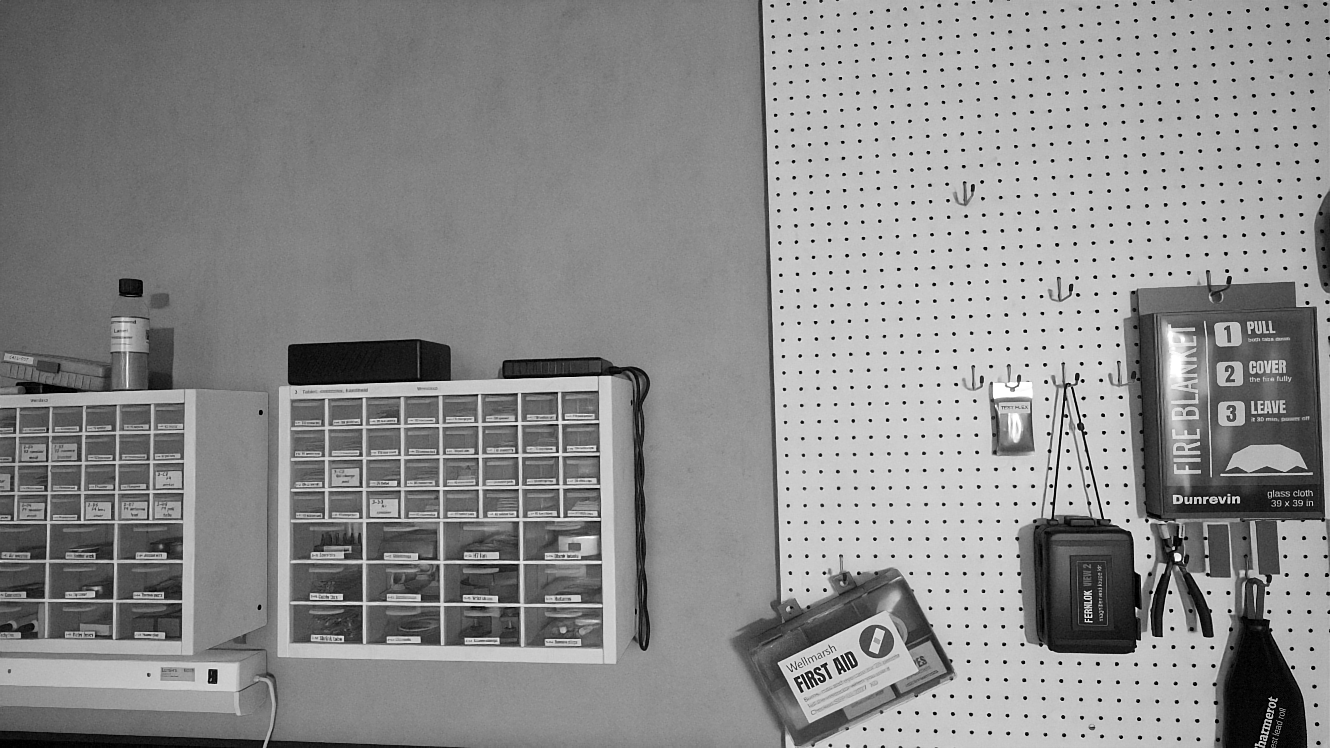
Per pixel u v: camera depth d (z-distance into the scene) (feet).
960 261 3.762
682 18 4.090
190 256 4.419
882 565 3.736
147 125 4.503
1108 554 3.410
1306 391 3.365
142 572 3.914
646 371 4.015
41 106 4.610
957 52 3.836
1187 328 3.430
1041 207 3.723
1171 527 3.567
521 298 4.130
